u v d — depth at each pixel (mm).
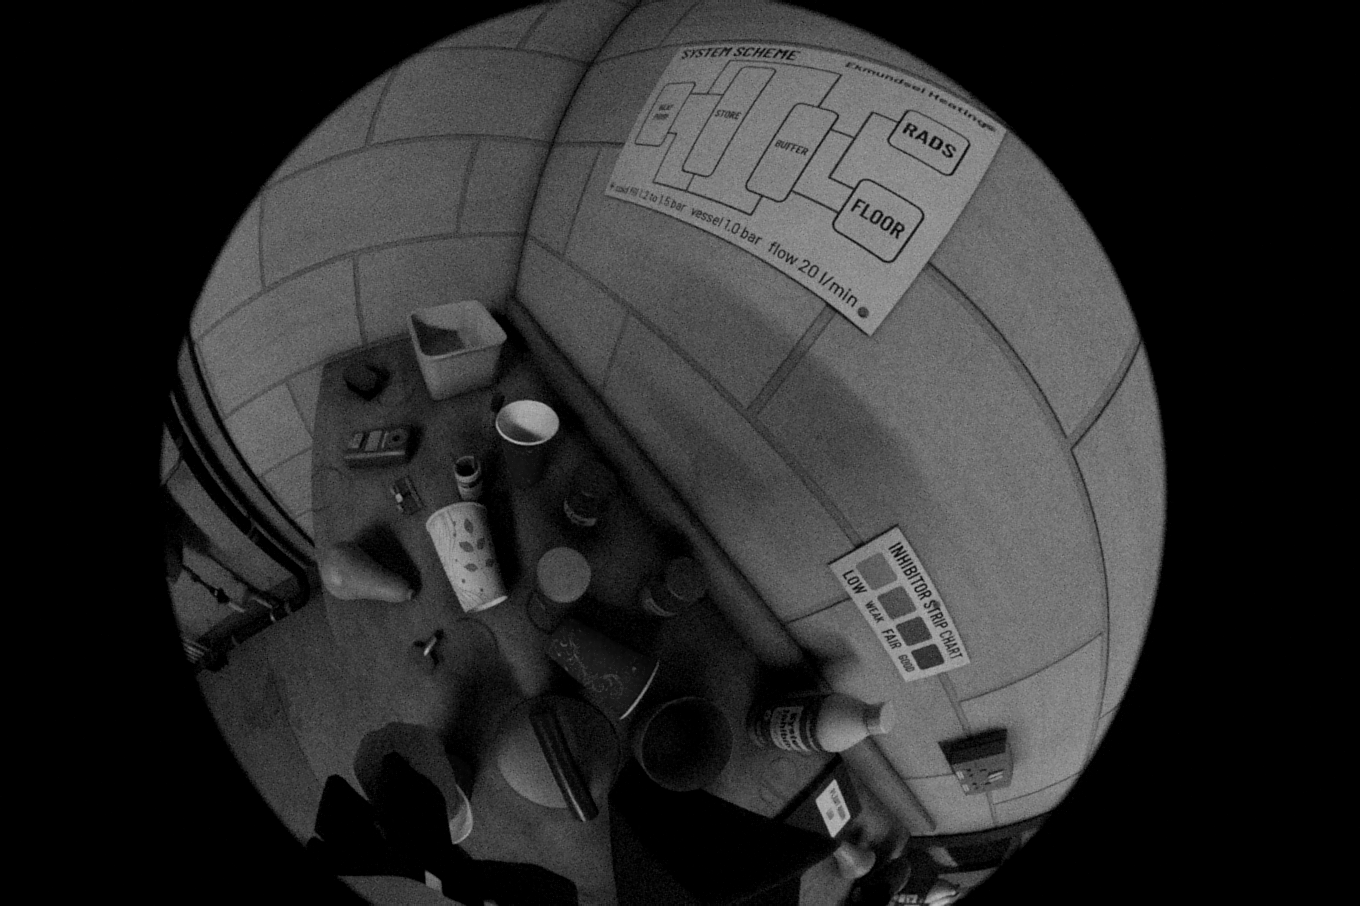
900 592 232
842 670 313
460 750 192
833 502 266
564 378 499
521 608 316
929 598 208
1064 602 85
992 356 116
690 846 115
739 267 238
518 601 319
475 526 285
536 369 562
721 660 374
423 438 374
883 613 251
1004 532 142
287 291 148
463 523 275
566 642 271
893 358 180
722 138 162
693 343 314
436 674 229
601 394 478
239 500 220
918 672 227
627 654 282
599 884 133
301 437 372
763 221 196
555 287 461
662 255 289
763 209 189
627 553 416
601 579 379
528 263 500
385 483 311
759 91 99
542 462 383
